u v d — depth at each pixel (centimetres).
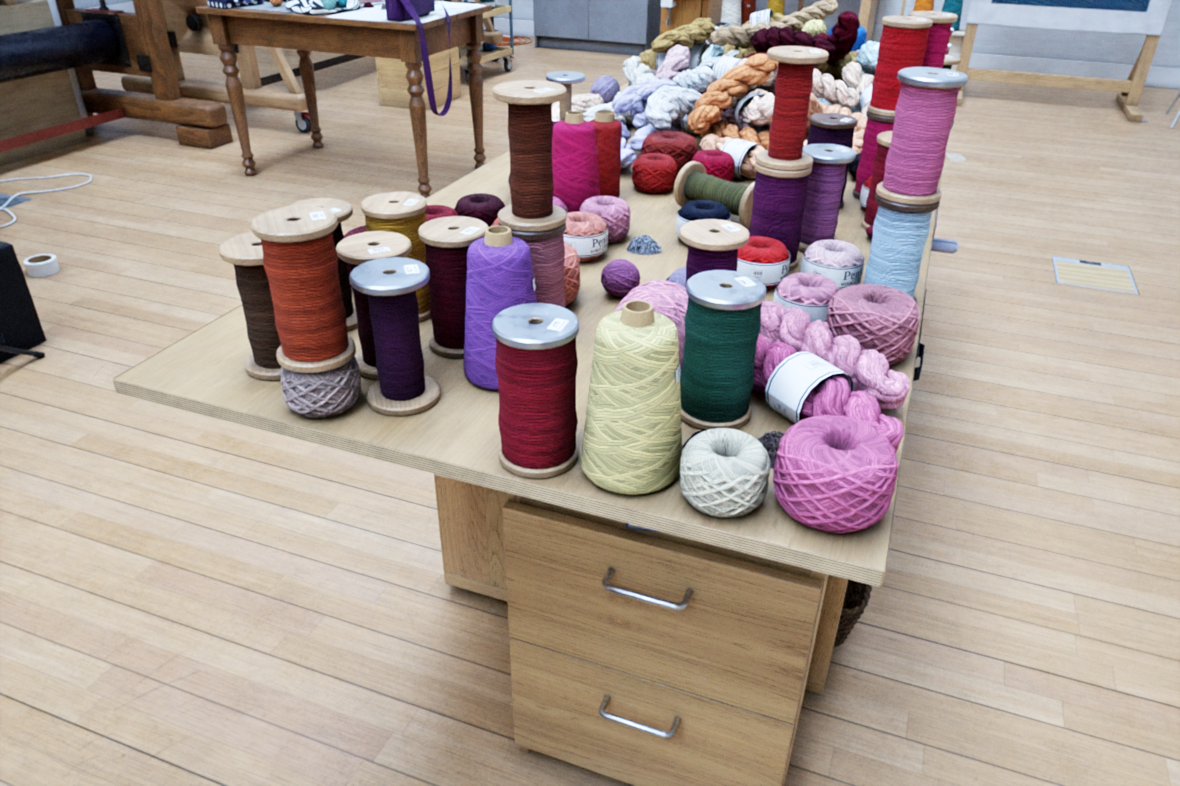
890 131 139.6
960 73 104.1
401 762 147.8
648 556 114.8
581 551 118.8
